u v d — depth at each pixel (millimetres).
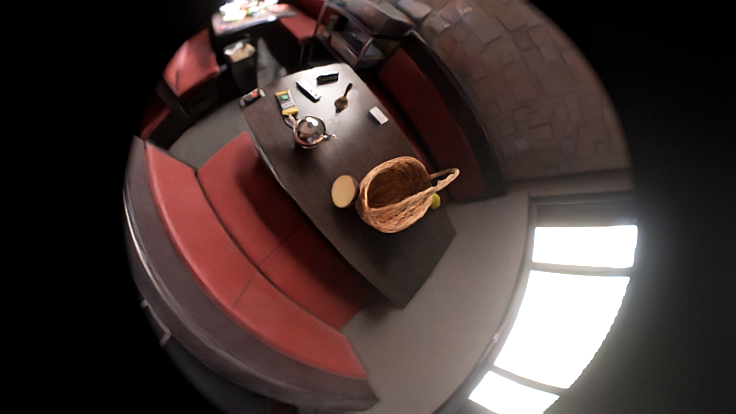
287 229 722
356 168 649
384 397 311
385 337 646
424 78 749
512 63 382
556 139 470
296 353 314
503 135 814
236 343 163
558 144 474
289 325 421
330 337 591
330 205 587
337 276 857
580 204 356
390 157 745
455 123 866
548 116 432
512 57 344
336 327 821
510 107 630
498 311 415
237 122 799
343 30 789
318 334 535
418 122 1072
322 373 314
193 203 285
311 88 506
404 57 689
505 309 398
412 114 1050
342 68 603
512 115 662
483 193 1068
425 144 1249
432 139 1101
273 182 689
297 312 567
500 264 593
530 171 798
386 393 330
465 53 555
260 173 643
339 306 844
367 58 770
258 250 624
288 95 452
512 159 872
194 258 195
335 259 862
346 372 391
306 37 675
